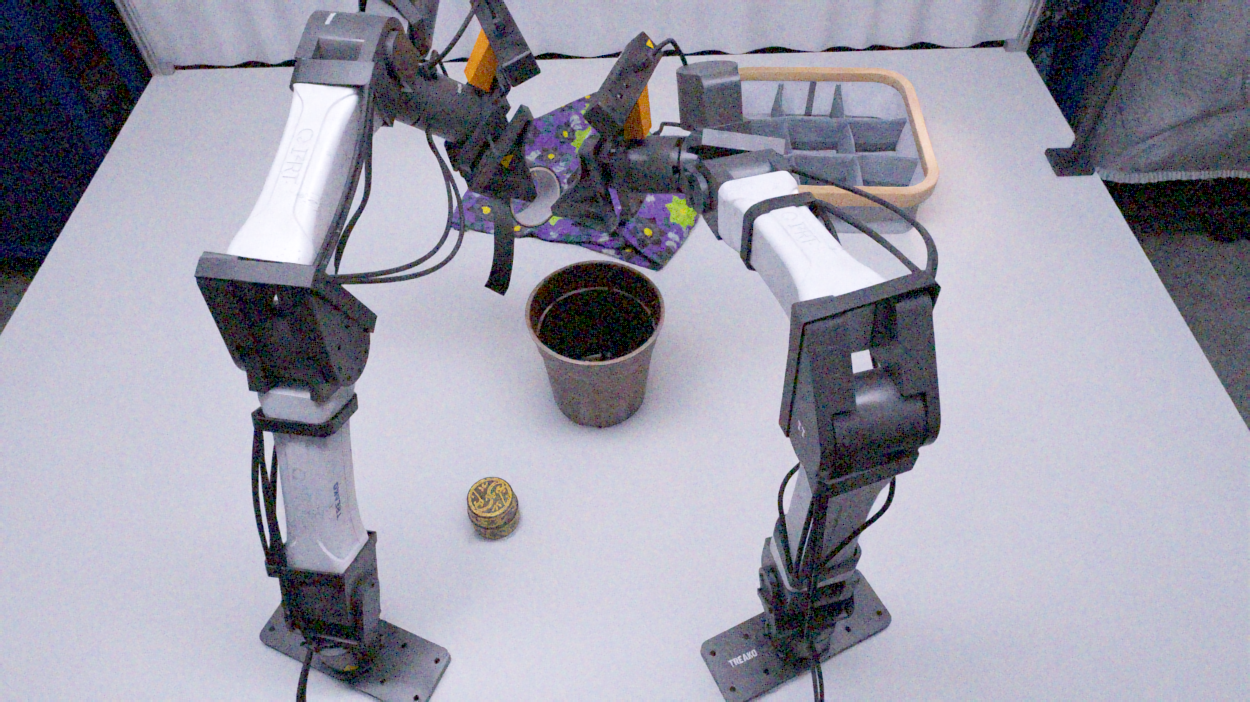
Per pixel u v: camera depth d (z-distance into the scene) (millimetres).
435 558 928
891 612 880
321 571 736
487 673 847
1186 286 2202
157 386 1086
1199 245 2297
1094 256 1205
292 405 665
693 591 898
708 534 940
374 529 951
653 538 938
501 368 1095
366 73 640
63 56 1708
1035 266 1195
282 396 663
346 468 731
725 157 717
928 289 555
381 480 992
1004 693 826
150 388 1085
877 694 828
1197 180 2260
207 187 1338
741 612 883
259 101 1485
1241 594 885
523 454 1011
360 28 664
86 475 1003
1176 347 1097
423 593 902
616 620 880
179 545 943
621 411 1012
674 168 788
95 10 1591
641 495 973
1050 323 1127
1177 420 1025
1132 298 1153
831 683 835
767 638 854
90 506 977
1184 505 952
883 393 559
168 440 1033
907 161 1248
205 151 1397
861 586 887
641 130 776
